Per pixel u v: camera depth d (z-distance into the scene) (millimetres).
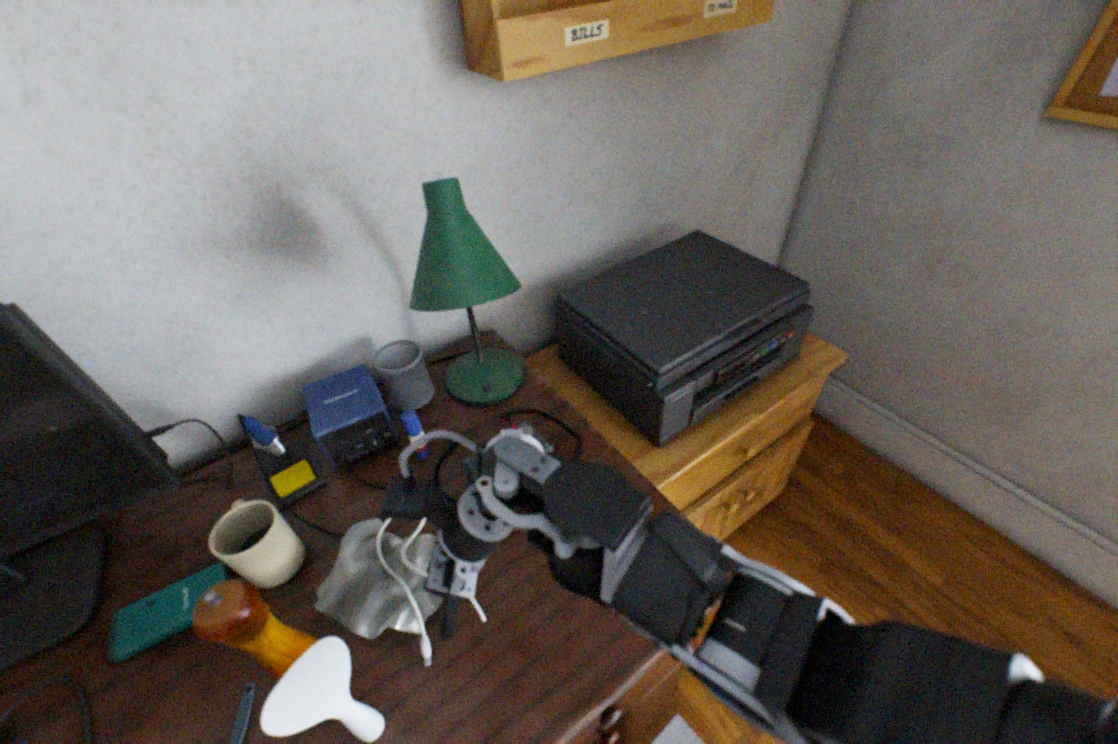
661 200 1159
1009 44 985
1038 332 1153
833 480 1580
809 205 1479
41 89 517
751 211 1399
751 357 924
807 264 1571
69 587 655
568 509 344
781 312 969
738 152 1225
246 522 653
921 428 1498
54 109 530
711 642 308
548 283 1093
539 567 653
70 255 602
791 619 291
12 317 460
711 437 947
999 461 1353
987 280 1191
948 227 1209
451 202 568
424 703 547
